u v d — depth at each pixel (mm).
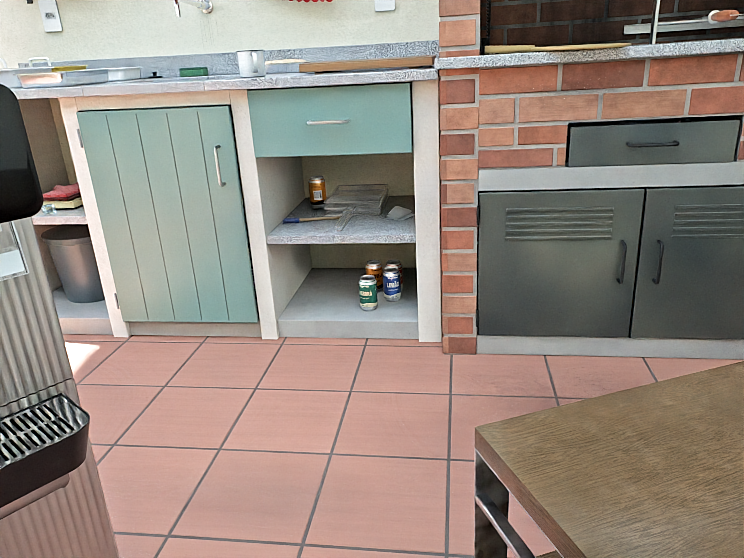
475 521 933
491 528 949
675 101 1627
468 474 1442
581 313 1878
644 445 817
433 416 1673
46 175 2546
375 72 1754
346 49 2304
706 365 1851
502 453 816
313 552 1245
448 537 1264
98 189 2041
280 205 2208
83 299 2418
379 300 2284
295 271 2407
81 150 2020
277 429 1657
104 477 1510
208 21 2362
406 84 1776
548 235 1805
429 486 1410
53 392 806
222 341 2189
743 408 884
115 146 1977
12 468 678
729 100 1609
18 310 754
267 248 2059
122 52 2454
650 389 943
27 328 765
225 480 1471
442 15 1632
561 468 782
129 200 2039
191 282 2119
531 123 1702
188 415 1748
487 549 962
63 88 1905
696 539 664
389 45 2277
